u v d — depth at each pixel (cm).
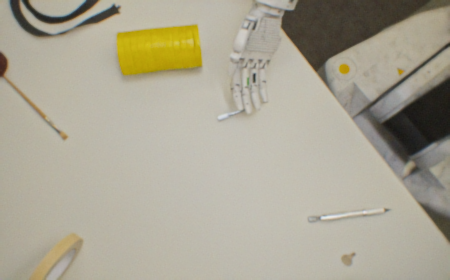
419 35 133.5
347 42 172.5
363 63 131.8
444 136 110.0
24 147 85.8
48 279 78.6
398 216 84.2
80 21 90.3
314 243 83.2
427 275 82.4
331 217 82.7
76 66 88.7
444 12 134.8
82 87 87.9
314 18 174.1
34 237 82.9
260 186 84.9
